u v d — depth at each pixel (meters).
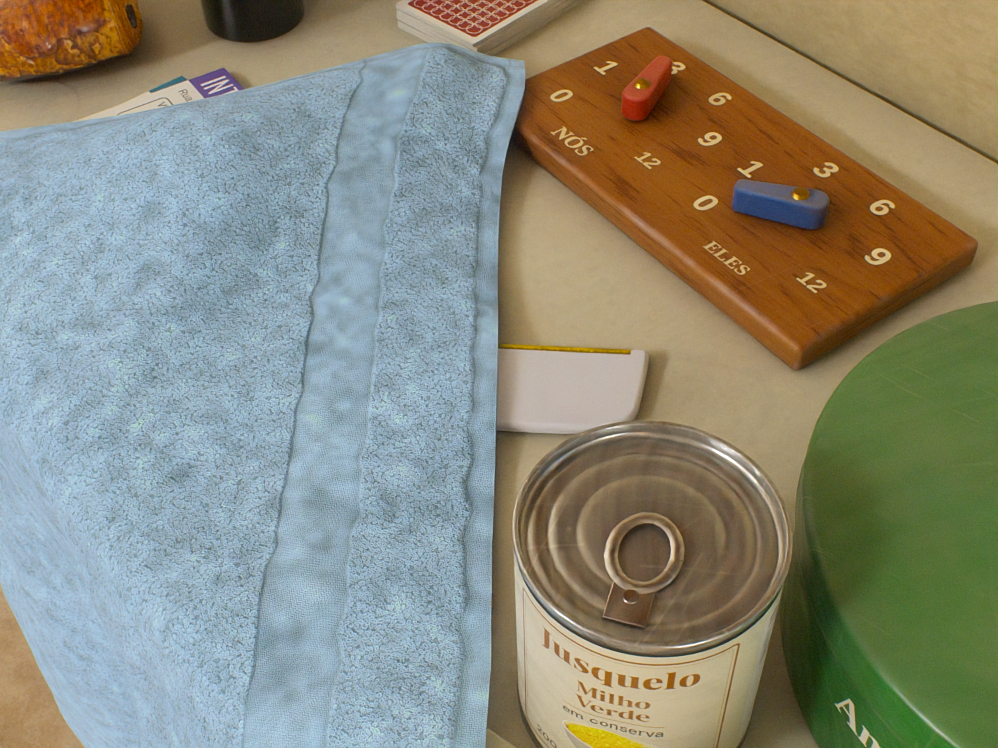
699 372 0.481
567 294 0.512
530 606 0.323
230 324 0.489
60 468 0.448
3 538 0.609
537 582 0.319
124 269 0.499
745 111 0.574
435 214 0.532
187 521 0.430
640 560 0.323
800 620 0.368
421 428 0.454
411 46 0.594
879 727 0.331
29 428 0.459
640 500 0.336
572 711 0.339
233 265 0.504
